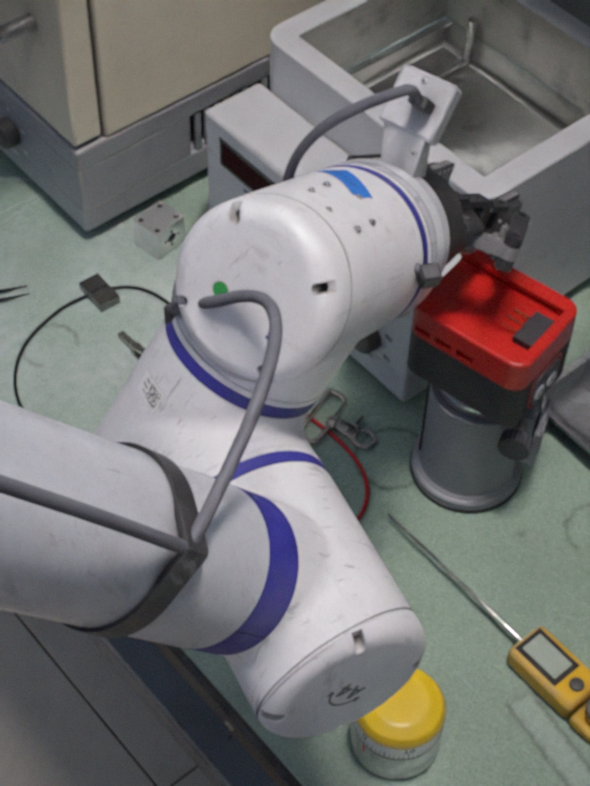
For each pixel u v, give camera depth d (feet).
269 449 2.635
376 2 4.030
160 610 2.166
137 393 2.750
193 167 4.395
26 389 3.956
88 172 4.098
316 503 2.576
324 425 3.900
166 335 2.700
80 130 3.979
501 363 3.240
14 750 6.033
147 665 5.570
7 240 4.307
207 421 2.661
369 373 4.016
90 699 6.187
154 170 4.284
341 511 2.604
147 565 2.112
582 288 4.233
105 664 6.293
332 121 2.743
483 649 3.486
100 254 4.279
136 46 3.908
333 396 3.962
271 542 2.357
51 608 2.059
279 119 3.925
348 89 3.756
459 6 4.222
